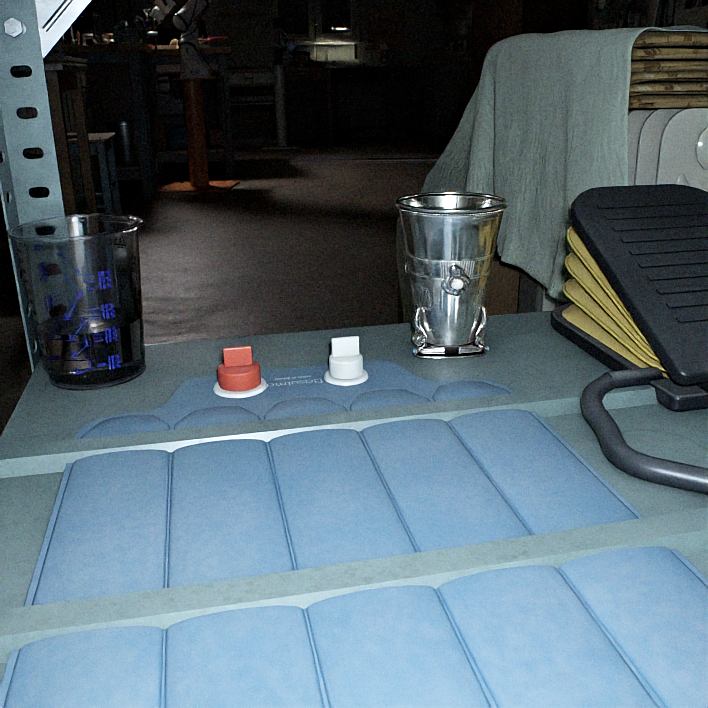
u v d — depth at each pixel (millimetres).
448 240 576
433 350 627
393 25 8022
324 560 358
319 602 330
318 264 2788
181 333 2068
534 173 1044
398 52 8145
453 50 7363
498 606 323
